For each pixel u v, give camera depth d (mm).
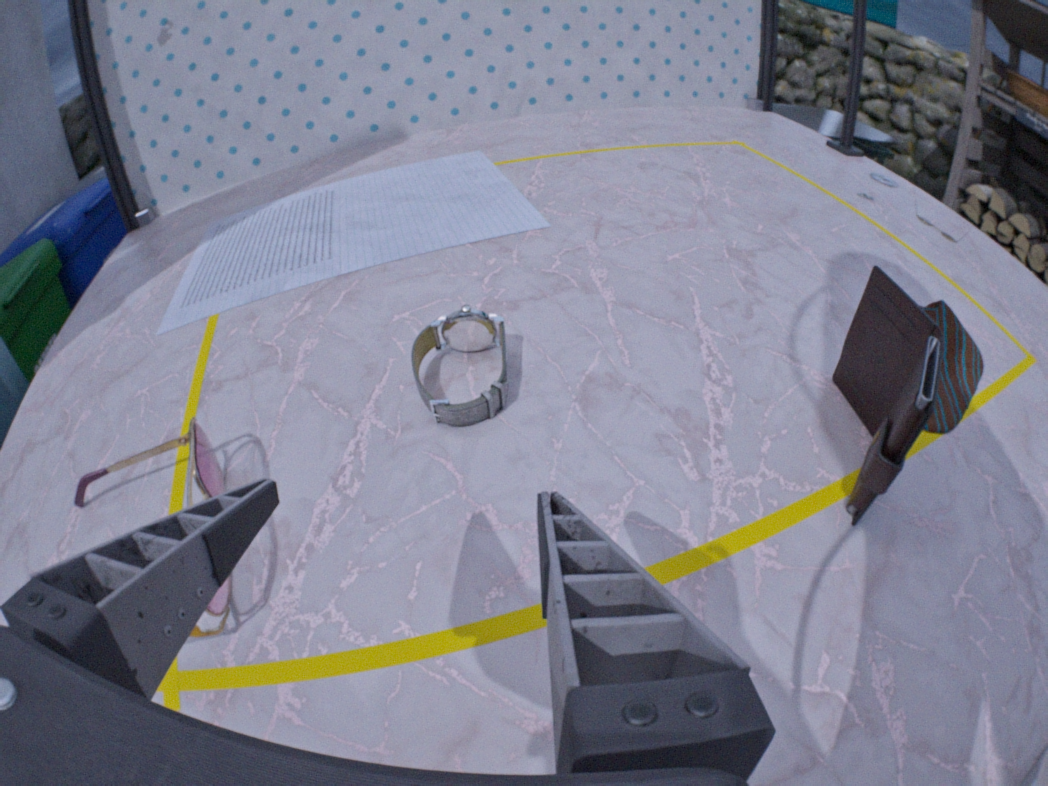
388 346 365
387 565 239
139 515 261
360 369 349
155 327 426
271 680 192
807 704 166
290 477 282
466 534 251
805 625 195
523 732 177
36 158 1136
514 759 168
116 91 528
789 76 2231
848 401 293
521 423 303
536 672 197
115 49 474
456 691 192
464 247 466
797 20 1947
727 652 63
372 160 713
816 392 303
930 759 123
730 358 332
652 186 558
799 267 418
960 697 140
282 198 639
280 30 594
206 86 606
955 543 205
